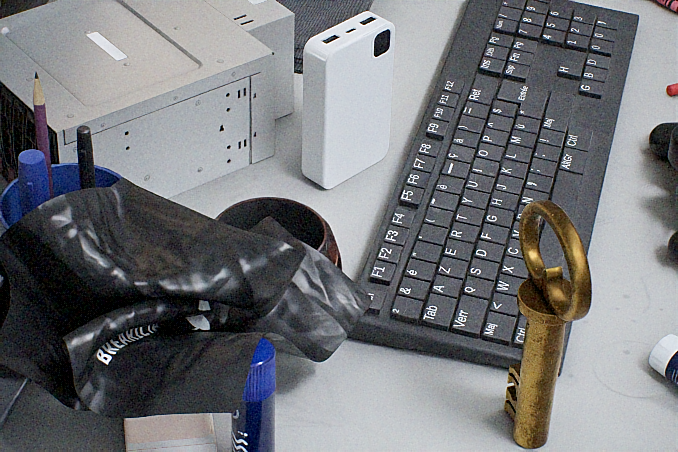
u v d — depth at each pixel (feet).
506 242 3.489
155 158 3.571
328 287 3.154
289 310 3.126
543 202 2.816
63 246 2.880
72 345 2.771
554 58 4.092
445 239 3.465
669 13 4.382
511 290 3.341
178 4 3.793
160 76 3.555
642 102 4.027
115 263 2.886
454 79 3.943
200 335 2.908
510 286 3.351
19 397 2.872
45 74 3.537
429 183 3.631
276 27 3.760
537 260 2.910
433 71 4.114
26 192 2.989
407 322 3.258
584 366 3.249
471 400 3.163
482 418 3.124
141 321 2.868
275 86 3.856
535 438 3.040
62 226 2.881
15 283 2.928
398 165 3.783
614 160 3.824
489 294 3.324
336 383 3.191
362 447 3.053
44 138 3.046
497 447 3.063
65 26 3.714
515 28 4.159
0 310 2.897
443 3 4.390
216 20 3.739
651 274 3.488
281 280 2.960
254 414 2.838
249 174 3.739
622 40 4.191
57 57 3.607
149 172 3.581
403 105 3.986
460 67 4.020
